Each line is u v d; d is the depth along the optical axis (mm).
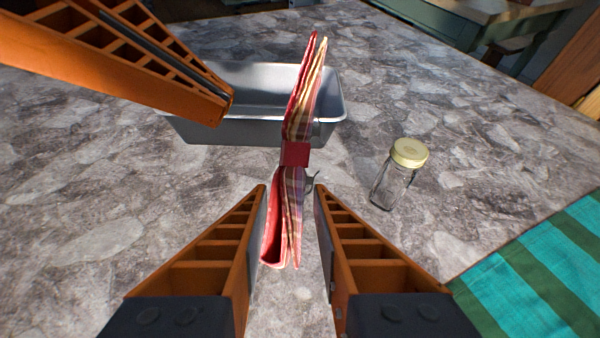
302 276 253
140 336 51
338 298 75
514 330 232
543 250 285
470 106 469
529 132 428
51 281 237
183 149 357
